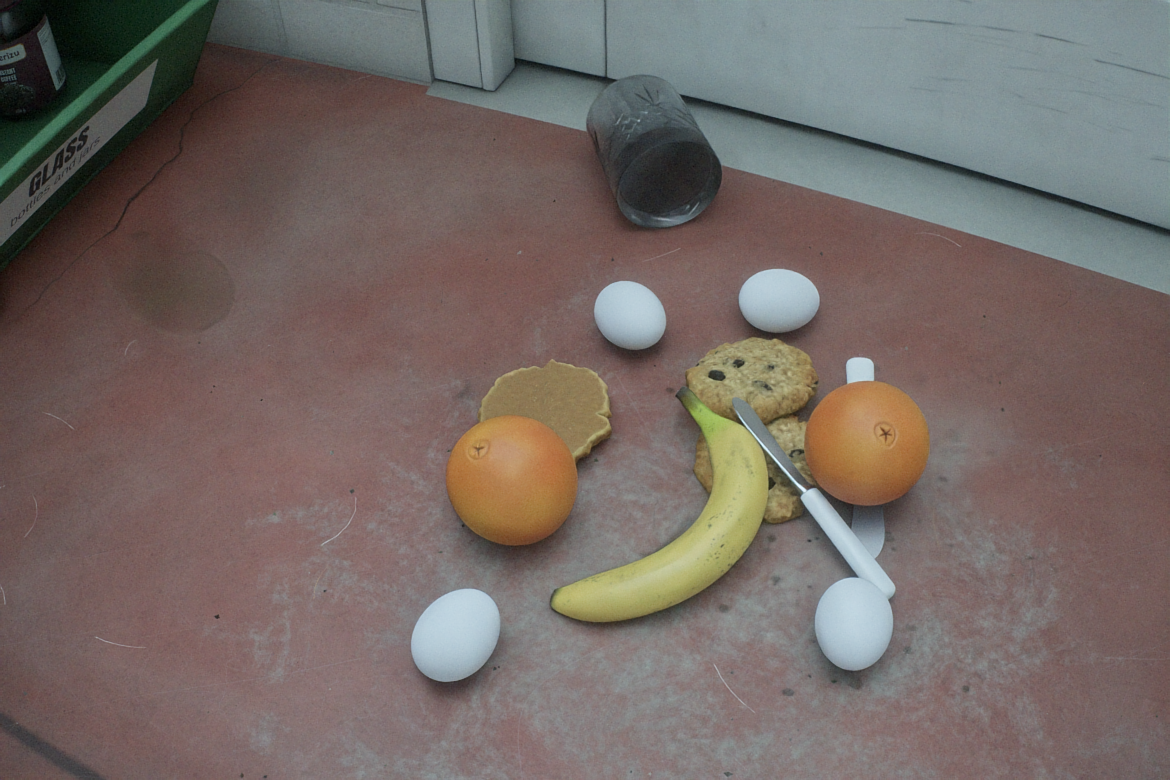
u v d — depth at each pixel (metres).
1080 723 0.620
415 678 0.656
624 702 0.644
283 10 1.037
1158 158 0.830
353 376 0.808
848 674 0.650
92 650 0.667
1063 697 0.631
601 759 0.621
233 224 0.920
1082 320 0.827
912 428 0.670
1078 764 0.603
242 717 0.640
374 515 0.731
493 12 0.963
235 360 0.822
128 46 1.053
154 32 0.878
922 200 0.910
